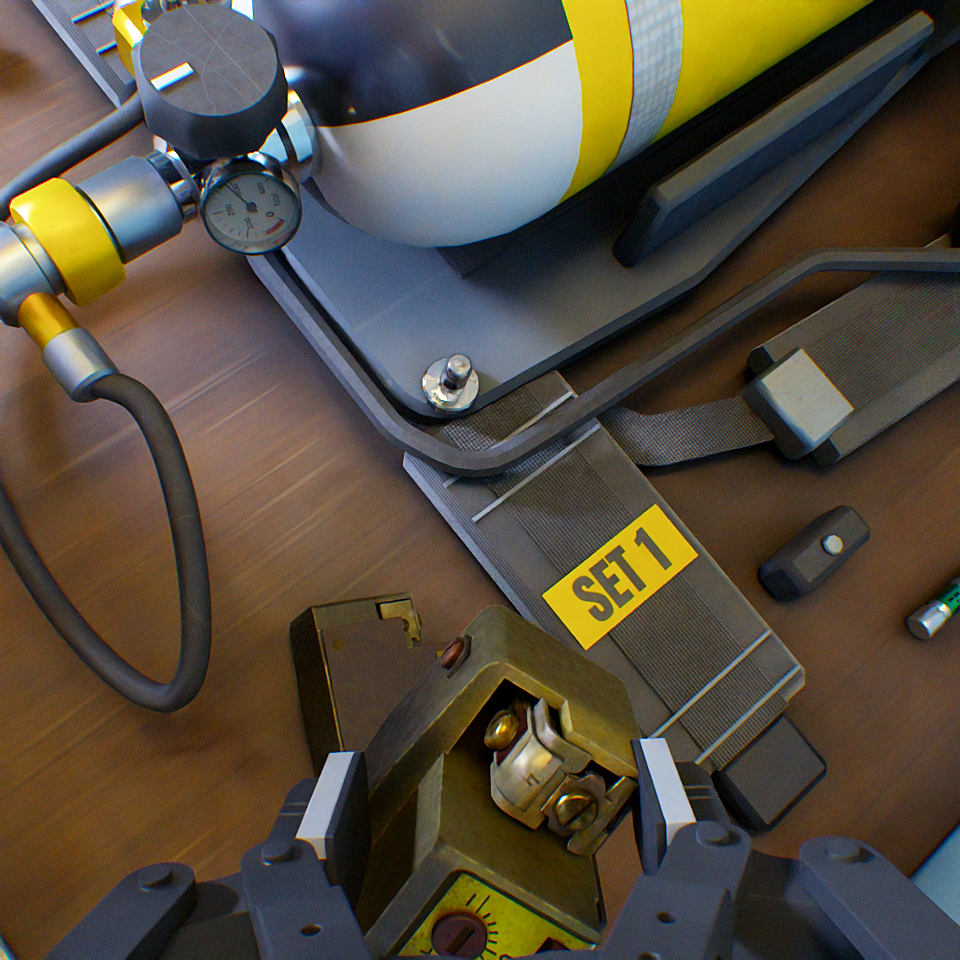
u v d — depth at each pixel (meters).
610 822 0.197
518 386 0.454
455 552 0.456
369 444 0.463
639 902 0.134
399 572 0.449
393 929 0.179
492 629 0.212
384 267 0.454
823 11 0.418
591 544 0.442
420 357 0.444
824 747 0.462
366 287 0.449
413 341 0.446
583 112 0.352
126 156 0.481
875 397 0.484
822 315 0.493
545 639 0.223
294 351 0.469
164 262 0.469
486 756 0.212
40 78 0.484
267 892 0.151
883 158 0.565
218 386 0.457
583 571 0.437
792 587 0.457
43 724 0.405
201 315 0.465
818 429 0.471
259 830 0.408
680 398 0.499
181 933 0.153
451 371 0.417
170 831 0.402
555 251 0.472
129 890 0.155
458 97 0.328
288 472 0.452
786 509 0.493
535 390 0.459
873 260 0.486
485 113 0.334
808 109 0.455
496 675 0.198
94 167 0.476
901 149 0.569
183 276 0.469
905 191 0.561
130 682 0.352
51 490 0.431
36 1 0.481
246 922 0.156
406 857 0.184
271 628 0.432
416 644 0.441
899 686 0.477
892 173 0.563
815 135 0.507
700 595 0.446
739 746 0.429
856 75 0.465
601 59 0.344
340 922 0.134
